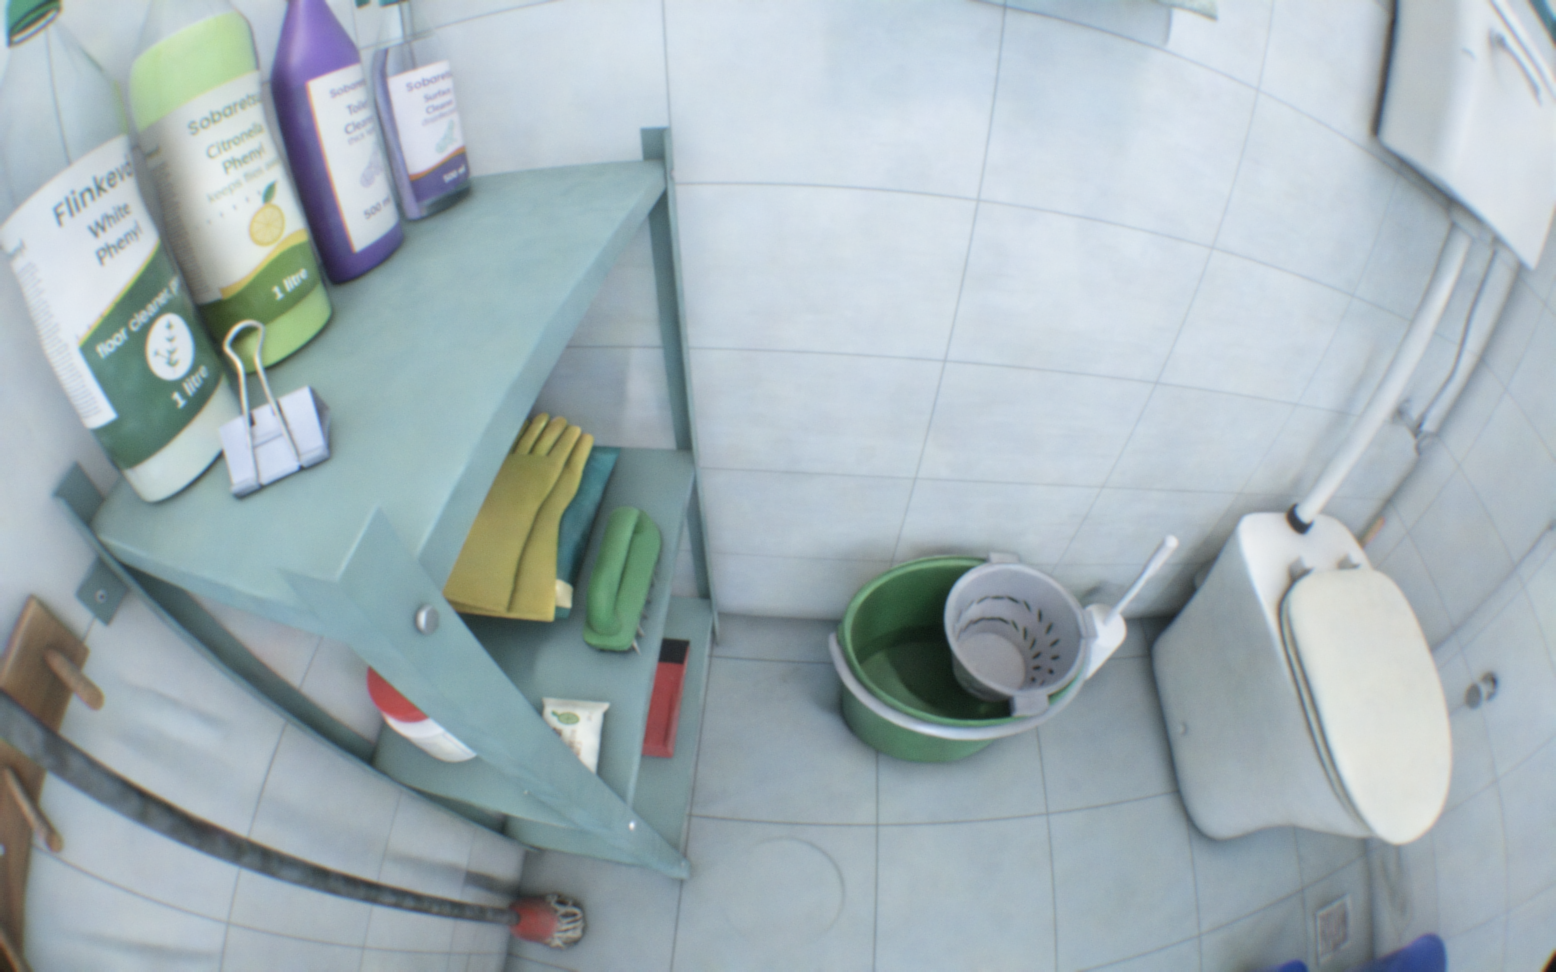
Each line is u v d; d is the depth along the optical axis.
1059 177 0.479
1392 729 0.371
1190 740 0.771
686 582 1.025
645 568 0.552
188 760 0.219
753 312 0.629
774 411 0.729
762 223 0.553
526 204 0.395
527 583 0.502
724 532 0.911
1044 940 0.624
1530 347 0.297
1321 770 0.414
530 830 0.677
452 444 0.203
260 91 0.181
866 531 0.884
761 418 0.738
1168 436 0.695
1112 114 0.420
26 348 0.114
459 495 0.193
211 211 0.180
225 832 0.183
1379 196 0.370
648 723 0.804
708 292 0.615
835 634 0.788
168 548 0.160
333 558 0.164
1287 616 0.556
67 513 0.145
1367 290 0.463
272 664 0.325
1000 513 0.834
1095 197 0.486
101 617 0.169
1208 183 0.443
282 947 0.239
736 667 1.013
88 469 0.169
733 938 0.671
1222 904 0.583
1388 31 0.217
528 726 0.241
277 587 0.153
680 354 0.621
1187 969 0.515
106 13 0.086
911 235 0.547
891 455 0.767
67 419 0.151
